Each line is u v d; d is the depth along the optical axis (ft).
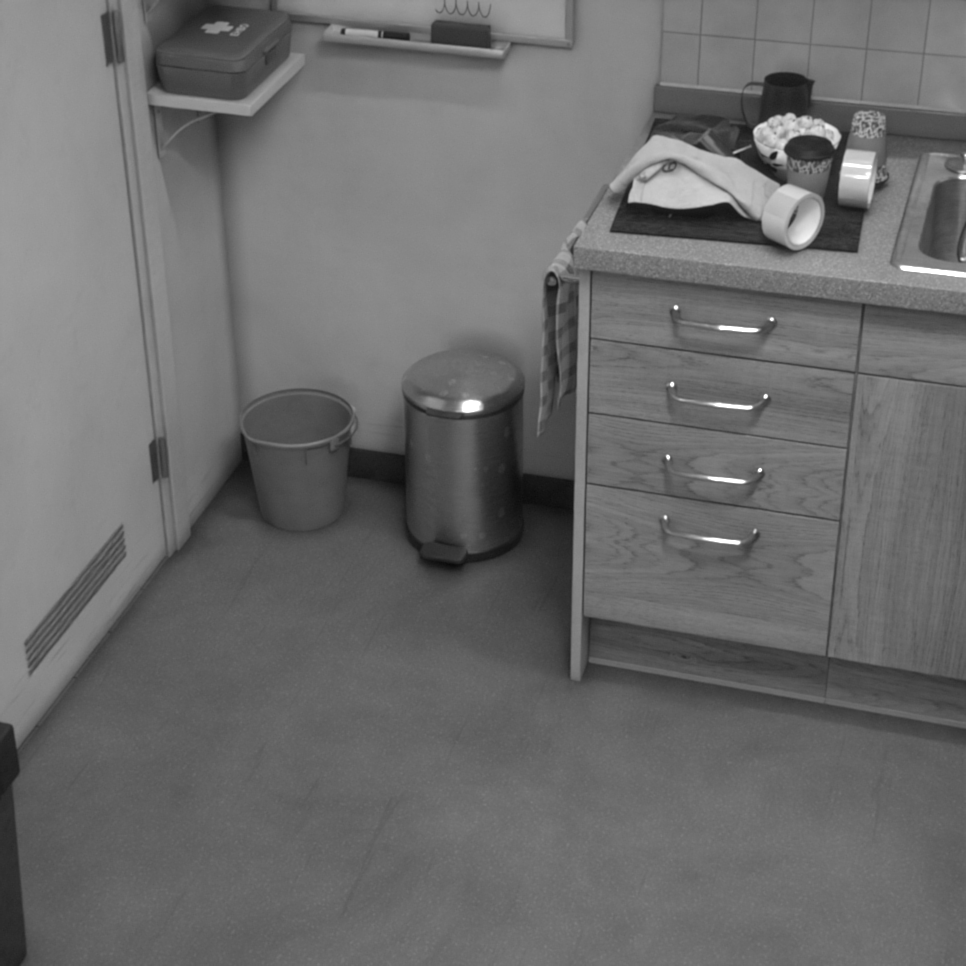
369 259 13.541
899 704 12.072
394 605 13.104
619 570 11.899
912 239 10.767
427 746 11.885
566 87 12.511
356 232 13.464
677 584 11.830
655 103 12.334
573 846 11.149
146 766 11.753
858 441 11.008
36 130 11.004
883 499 11.147
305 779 11.641
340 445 13.608
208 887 10.897
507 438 13.162
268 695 12.308
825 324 10.709
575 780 11.619
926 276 10.406
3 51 10.552
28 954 10.500
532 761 11.764
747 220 10.977
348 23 12.669
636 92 12.397
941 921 10.664
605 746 11.877
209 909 10.757
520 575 13.389
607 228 10.937
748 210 10.874
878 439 10.967
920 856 11.081
